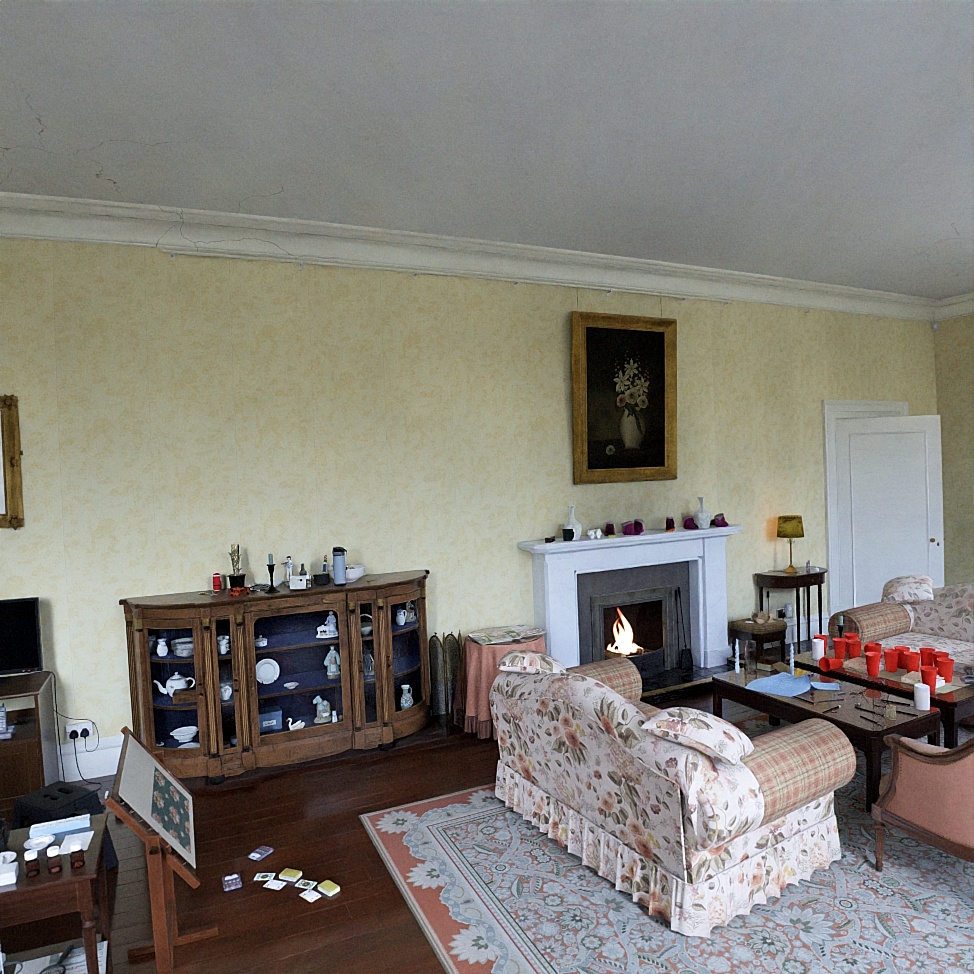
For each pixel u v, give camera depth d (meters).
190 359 4.448
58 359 4.124
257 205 4.252
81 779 4.147
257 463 4.628
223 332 4.534
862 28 2.651
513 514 5.449
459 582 5.253
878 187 4.290
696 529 5.872
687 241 5.291
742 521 6.480
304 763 4.339
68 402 4.149
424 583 4.814
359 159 3.696
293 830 3.493
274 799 3.848
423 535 5.131
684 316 6.185
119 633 4.268
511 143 3.587
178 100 3.006
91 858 2.150
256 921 2.749
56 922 2.741
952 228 5.095
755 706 4.077
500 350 5.401
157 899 1.956
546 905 2.794
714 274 6.125
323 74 2.876
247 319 4.599
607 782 2.915
